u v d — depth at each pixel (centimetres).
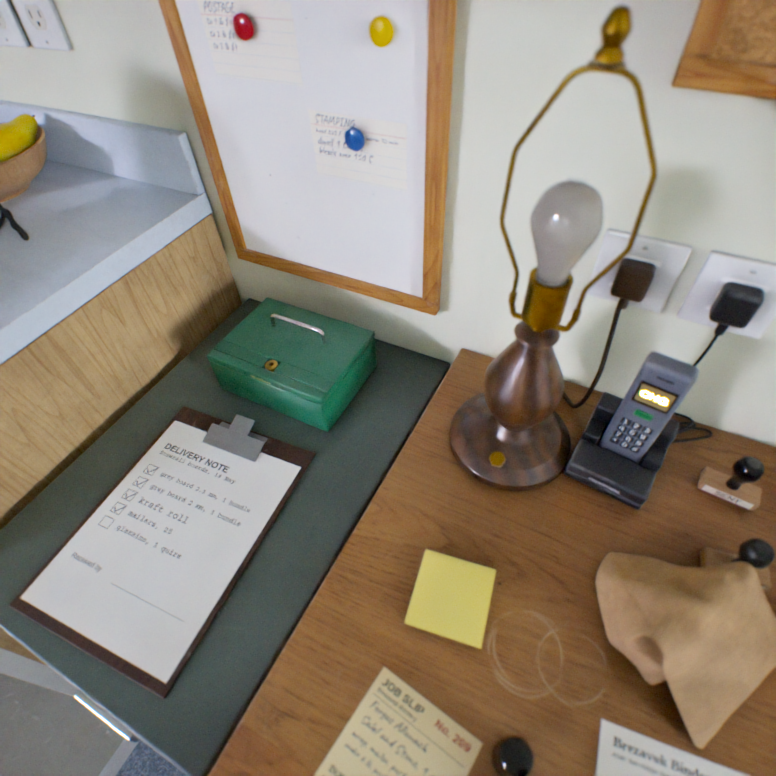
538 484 55.5
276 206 68.3
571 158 47.3
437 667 44.8
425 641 46.3
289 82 53.9
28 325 57.4
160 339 76.6
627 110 42.3
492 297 63.8
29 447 62.7
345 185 60.3
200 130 64.1
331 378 65.0
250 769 40.3
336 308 80.3
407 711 42.5
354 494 61.6
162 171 73.9
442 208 56.2
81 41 65.5
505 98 46.3
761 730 40.3
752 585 43.0
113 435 69.4
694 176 43.4
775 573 48.9
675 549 51.0
